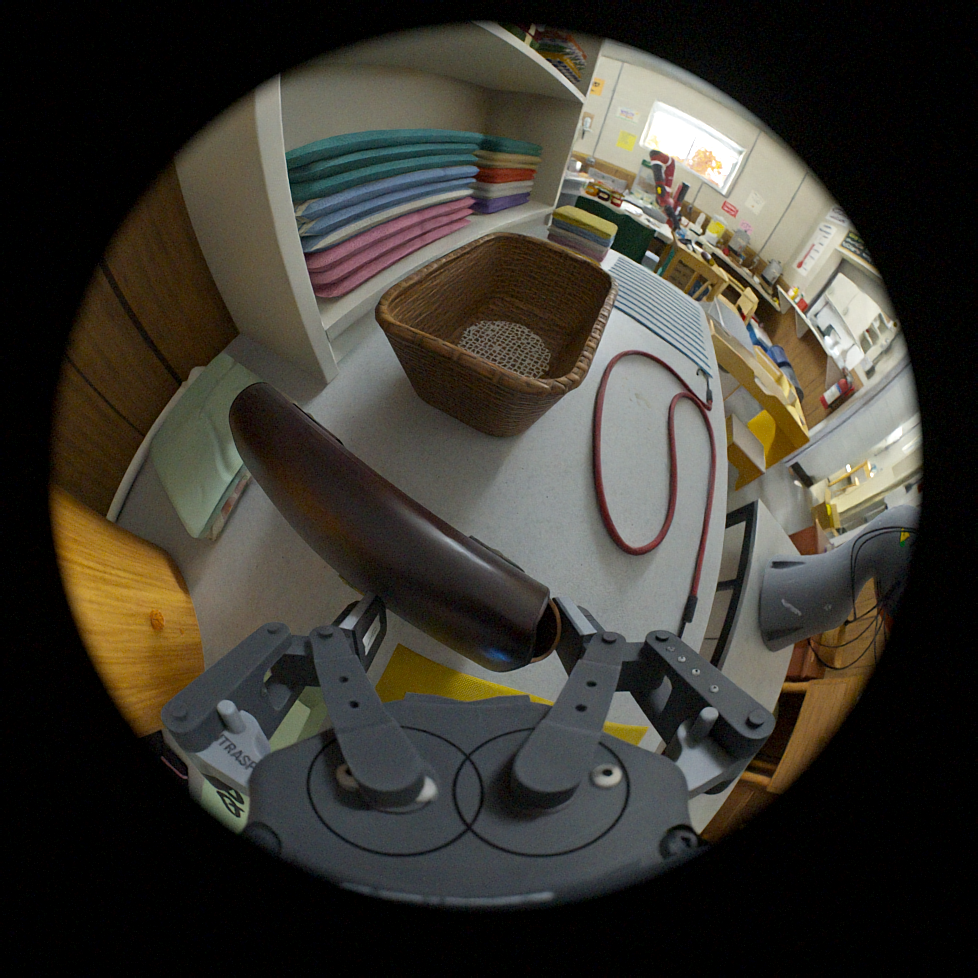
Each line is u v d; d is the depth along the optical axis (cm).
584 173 199.0
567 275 30.3
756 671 28.7
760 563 39.3
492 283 33.2
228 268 16.6
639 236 111.8
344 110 13.9
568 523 24.7
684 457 30.2
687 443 31.3
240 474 19.6
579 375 17.9
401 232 25.9
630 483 27.4
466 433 27.0
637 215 105.5
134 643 5.5
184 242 12.2
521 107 28.7
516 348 32.0
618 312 41.6
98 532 5.8
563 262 29.2
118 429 13.9
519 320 34.5
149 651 6.7
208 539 18.4
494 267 31.5
